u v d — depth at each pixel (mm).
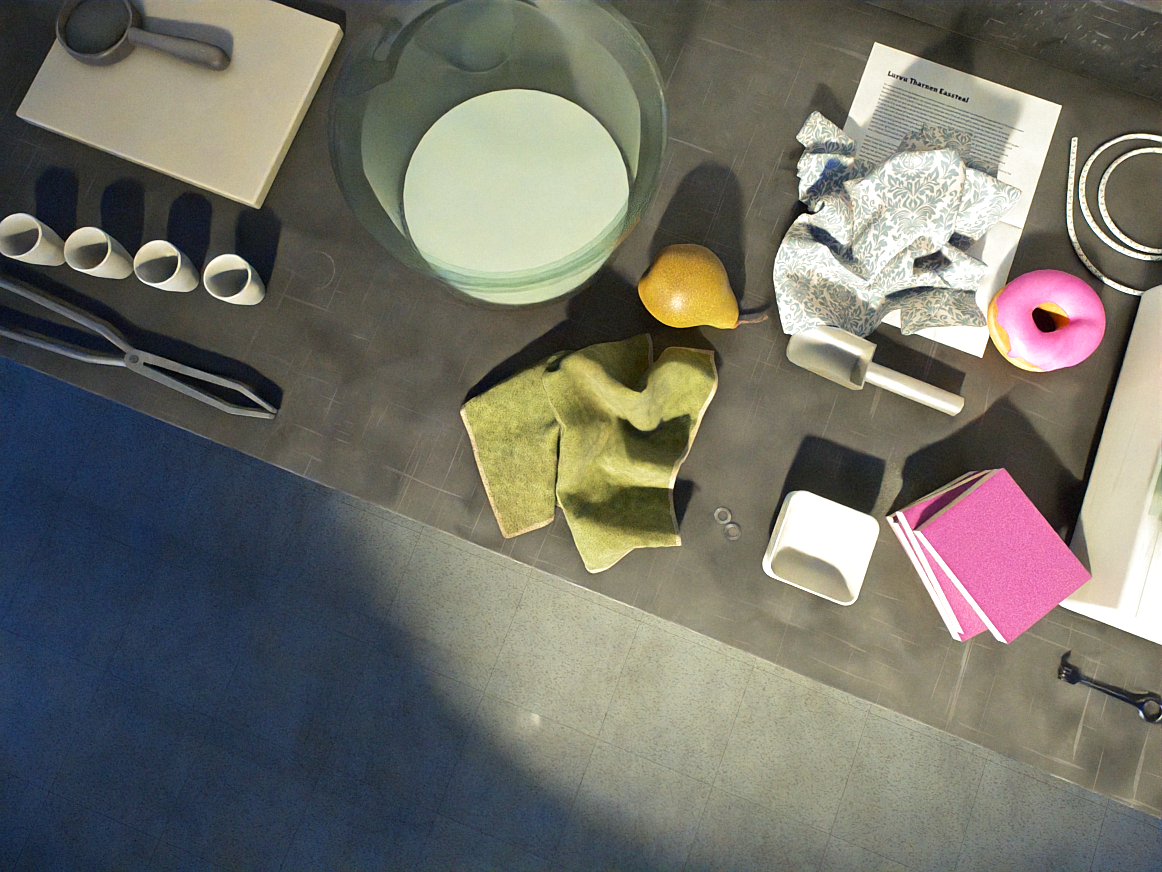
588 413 517
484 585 1417
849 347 551
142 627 1410
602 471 536
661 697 1384
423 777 1365
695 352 557
